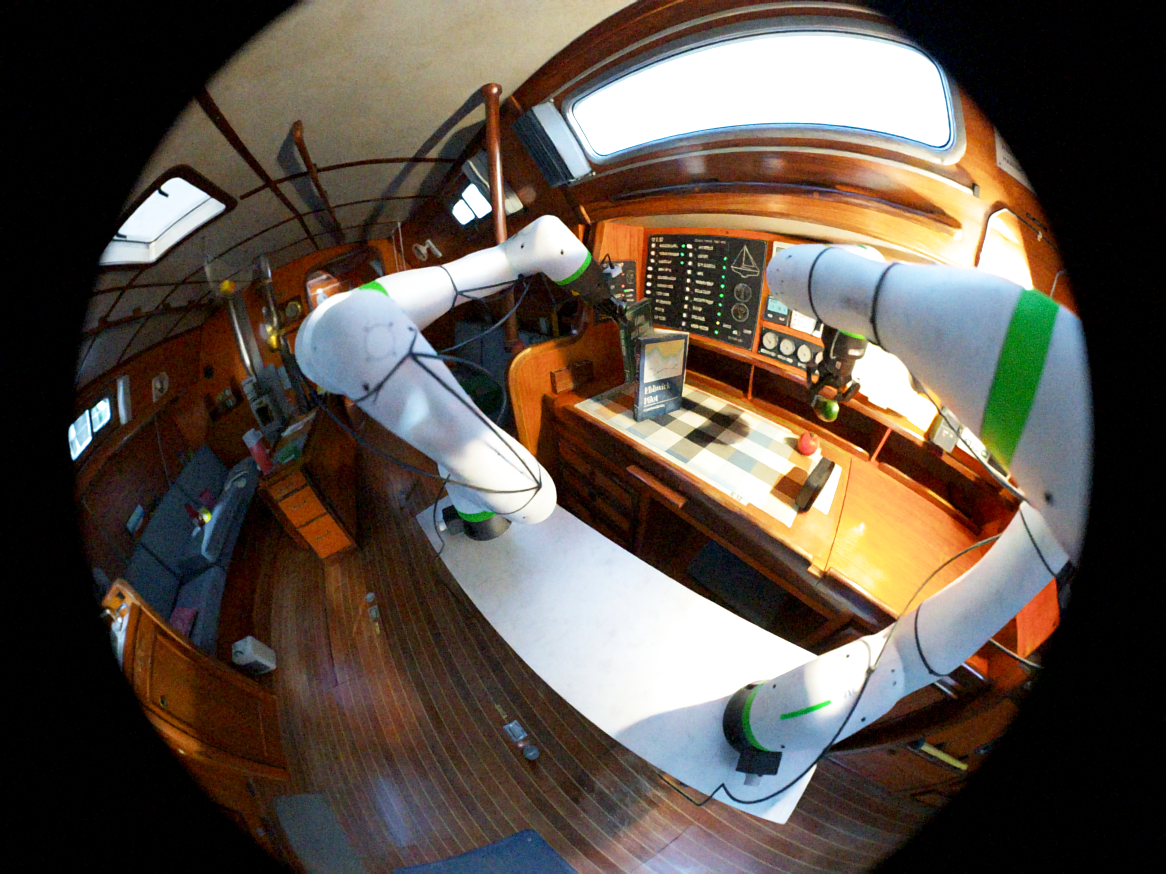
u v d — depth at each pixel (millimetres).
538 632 487
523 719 735
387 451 2259
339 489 1313
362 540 1434
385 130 408
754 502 536
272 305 1002
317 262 1420
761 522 465
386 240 1767
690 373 1062
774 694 221
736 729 257
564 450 1012
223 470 1205
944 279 62
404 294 346
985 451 183
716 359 1169
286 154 241
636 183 543
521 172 710
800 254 241
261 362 1363
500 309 2340
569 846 283
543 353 878
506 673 898
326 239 1233
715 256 736
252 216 393
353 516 1374
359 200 874
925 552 297
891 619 229
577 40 199
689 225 748
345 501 1339
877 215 204
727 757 236
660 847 250
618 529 910
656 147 409
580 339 961
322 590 1080
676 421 814
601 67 260
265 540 1256
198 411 922
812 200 291
